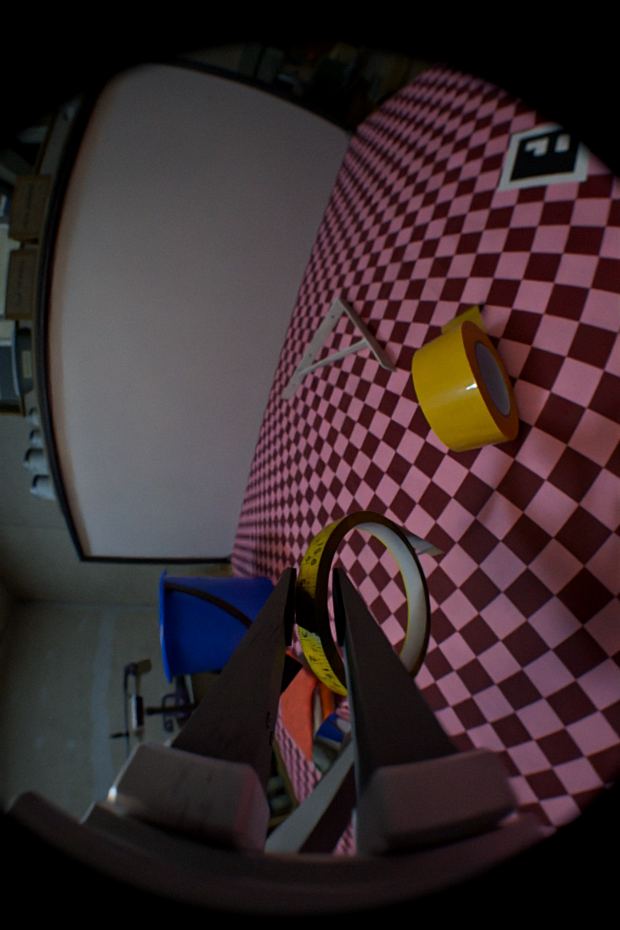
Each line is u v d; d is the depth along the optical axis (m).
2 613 1.444
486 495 0.175
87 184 0.246
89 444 0.595
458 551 0.194
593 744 0.051
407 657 0.104
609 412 0.088
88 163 0.215
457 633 0.179
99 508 0.713
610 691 0.059
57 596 1.925
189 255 0.434
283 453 0.580
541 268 0.111
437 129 0.139
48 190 0.412
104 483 0.675
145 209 0.335
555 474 0.124
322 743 0.189
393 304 0.273
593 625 0.084
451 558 0.199
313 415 0.459
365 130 0.270
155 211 0.346
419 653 0.101
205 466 0.771
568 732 0.070
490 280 0.154
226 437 0.740
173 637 0.401
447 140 0.136
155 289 0.454
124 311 0.455
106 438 0.607
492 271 0.150
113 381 0.536
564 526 0.116
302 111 0.258
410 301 0.247
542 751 0.078
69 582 1.883
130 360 0.525
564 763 0.059
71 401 0.515
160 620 0.397
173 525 0.856
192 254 0.435
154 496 0.765
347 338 0.367
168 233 0.387
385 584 0.270
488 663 0.145
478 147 0.109
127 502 0.740
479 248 0.155
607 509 0.090
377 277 0.297
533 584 0.130
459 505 0.198
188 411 0.656
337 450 0.382
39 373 0.428
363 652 0.052
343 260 0.377
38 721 1.004
